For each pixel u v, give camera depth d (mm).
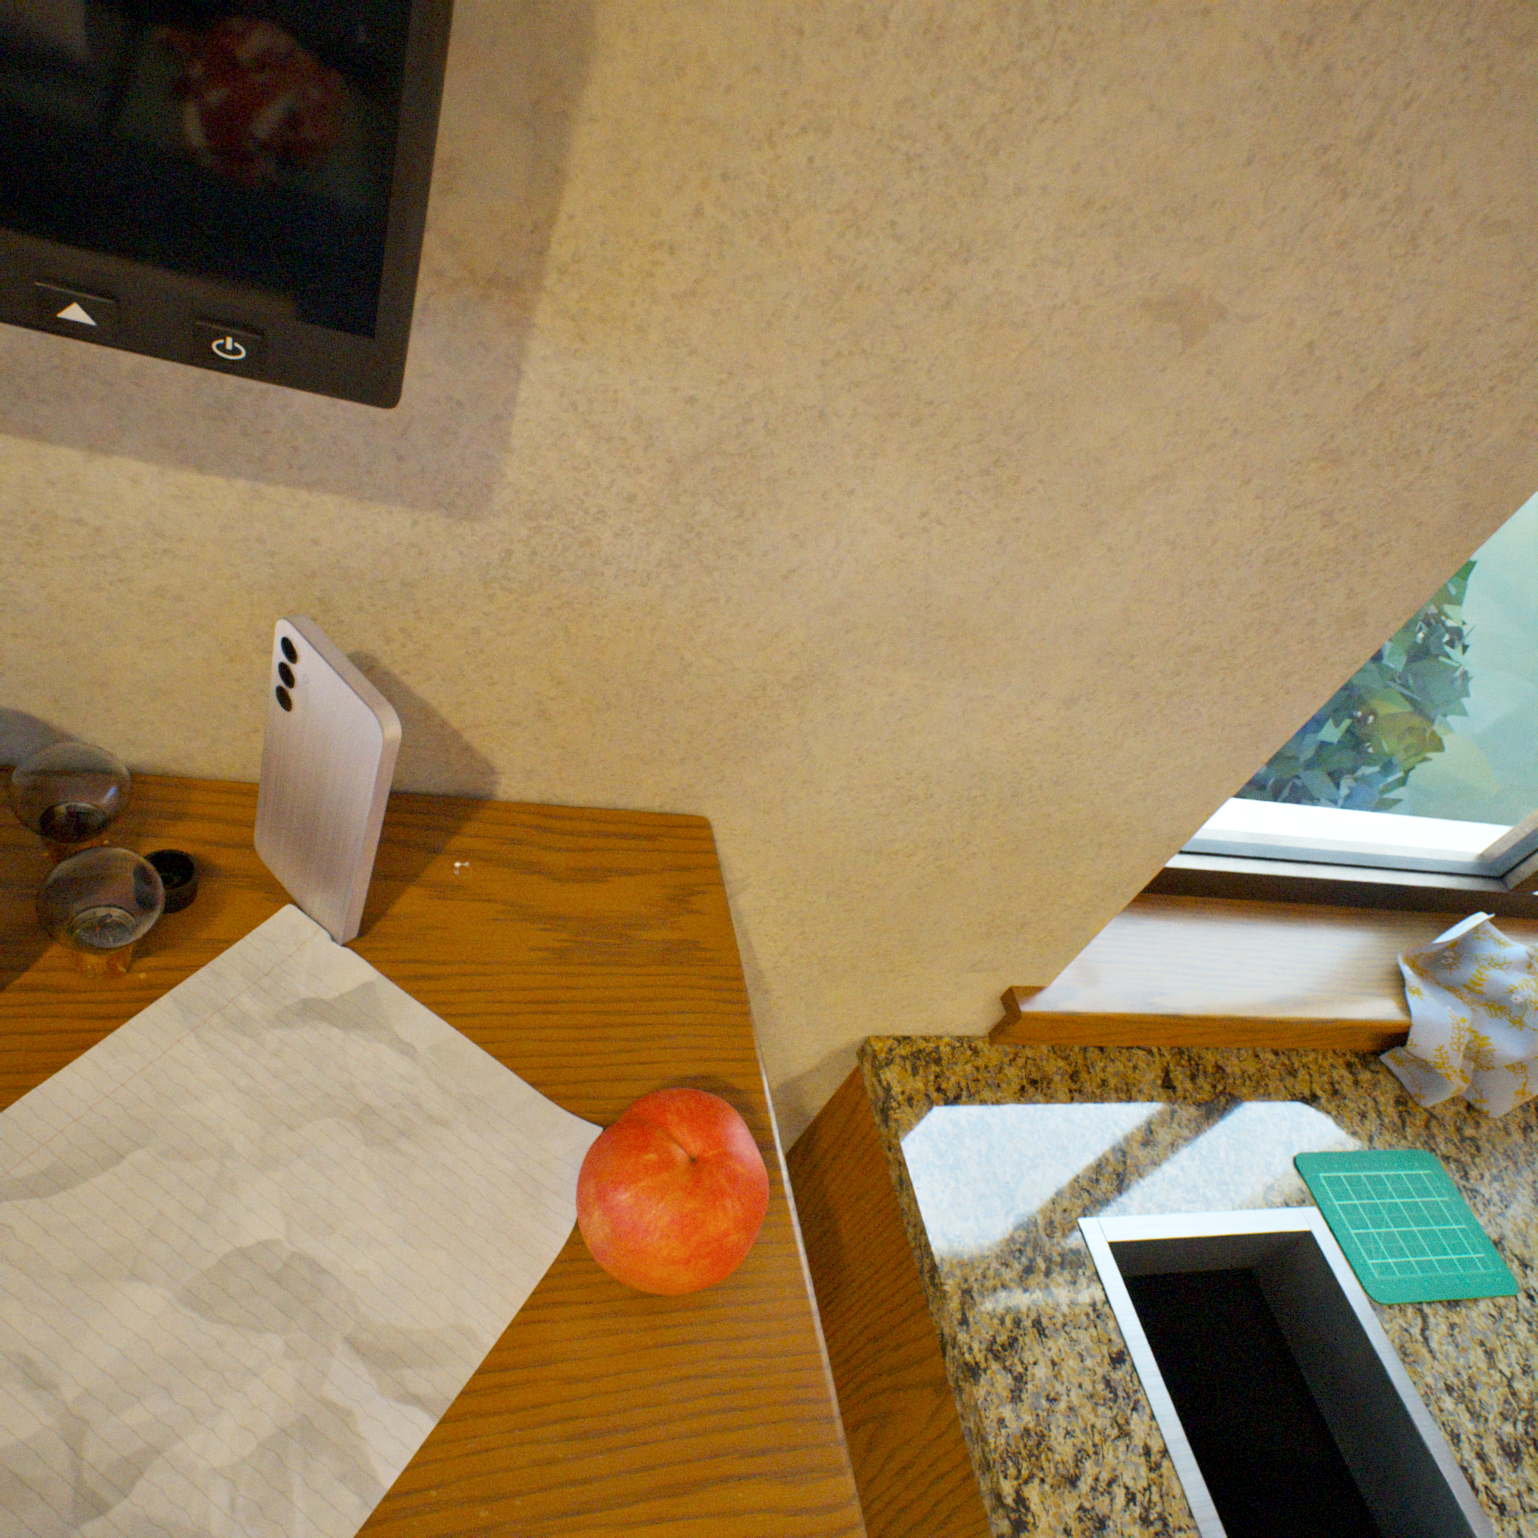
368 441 508
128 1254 470
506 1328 497
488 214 450
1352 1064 1229
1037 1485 821
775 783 740
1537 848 1292
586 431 525
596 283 477
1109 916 957
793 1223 573
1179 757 807
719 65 429
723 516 575
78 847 554
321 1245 494
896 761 748
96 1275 462
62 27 315
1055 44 448
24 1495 414
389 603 574
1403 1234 1091
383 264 371
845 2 423
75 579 533
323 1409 457
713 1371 514
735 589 611
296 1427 450
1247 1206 1051
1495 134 514
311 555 546
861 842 808
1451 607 2547
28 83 323
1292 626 727
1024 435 576
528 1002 605
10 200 342
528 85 421
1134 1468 854
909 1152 963
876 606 641
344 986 575
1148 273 525
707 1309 531
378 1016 571
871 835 804
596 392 512
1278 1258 1086
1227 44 462
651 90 430
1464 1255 1100
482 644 605
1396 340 581
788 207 470
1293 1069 1193
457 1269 505
